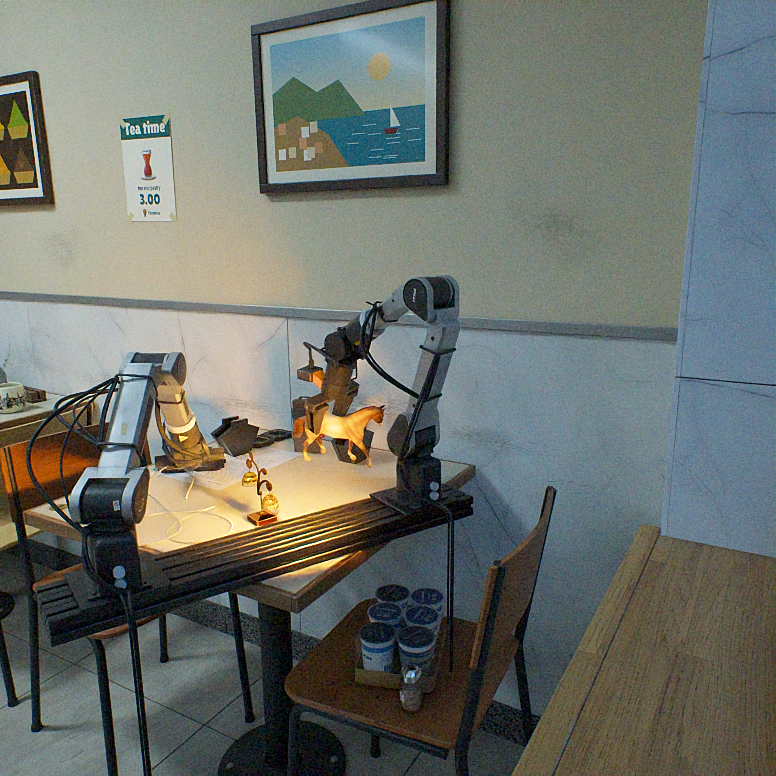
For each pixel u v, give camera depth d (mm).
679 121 1316
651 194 1367
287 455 1763
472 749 1773
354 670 1375
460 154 1550
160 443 2281
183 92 1924
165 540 1285
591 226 1437
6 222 2459
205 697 1986
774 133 912
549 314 1521
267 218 1864
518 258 1531
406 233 1660
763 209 935
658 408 1444
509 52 1451
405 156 1602
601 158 1401
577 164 1427
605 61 1361
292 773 1352
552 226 1478
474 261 1585
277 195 1832
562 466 1579
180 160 1981
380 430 1818
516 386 1596
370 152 1646
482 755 1753
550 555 1640
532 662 1726
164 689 2024
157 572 1067
